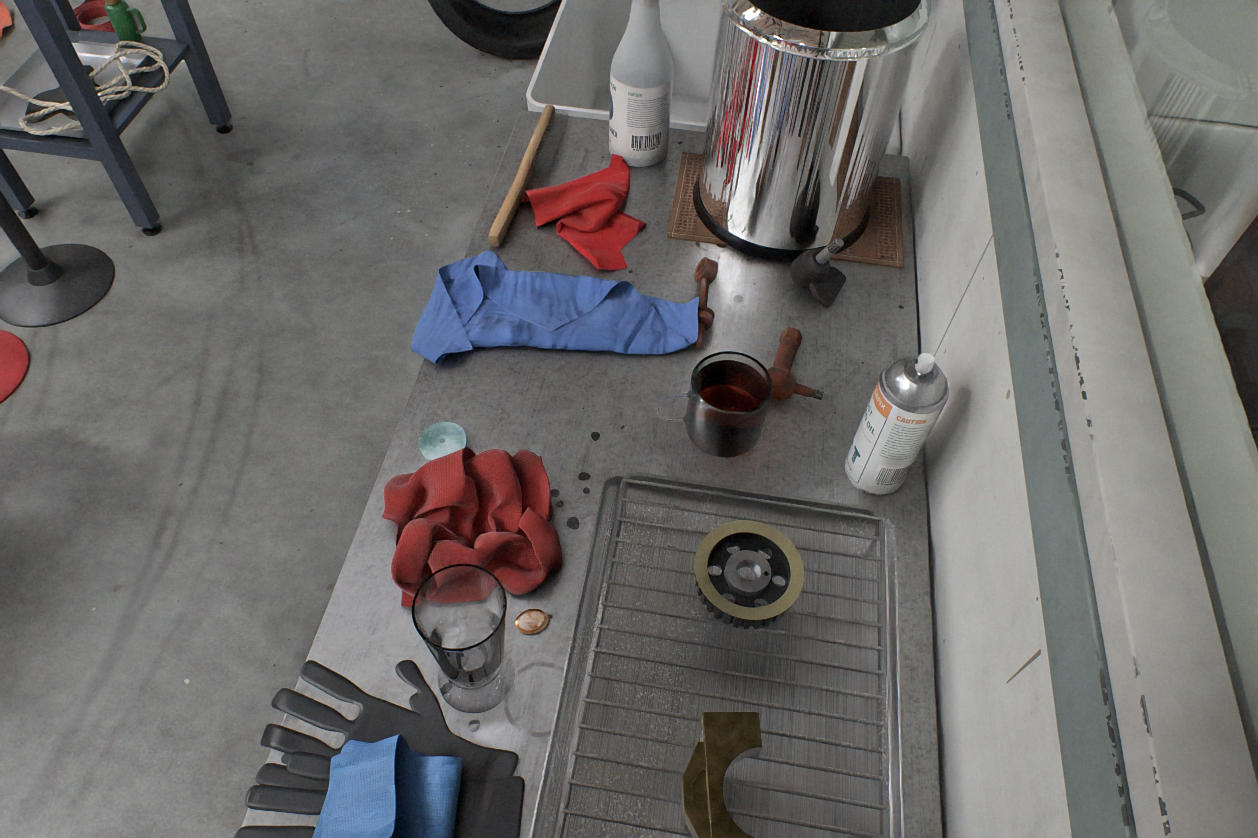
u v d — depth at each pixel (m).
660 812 0.741
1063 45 0.862
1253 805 0.445
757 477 0.947
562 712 0.787
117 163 2.240
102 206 2.508
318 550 1.880
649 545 0.824
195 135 2.710
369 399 2.123
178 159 2.640
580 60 1.767
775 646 0.830
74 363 2.167
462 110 2.820
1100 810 0.493
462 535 0.877
